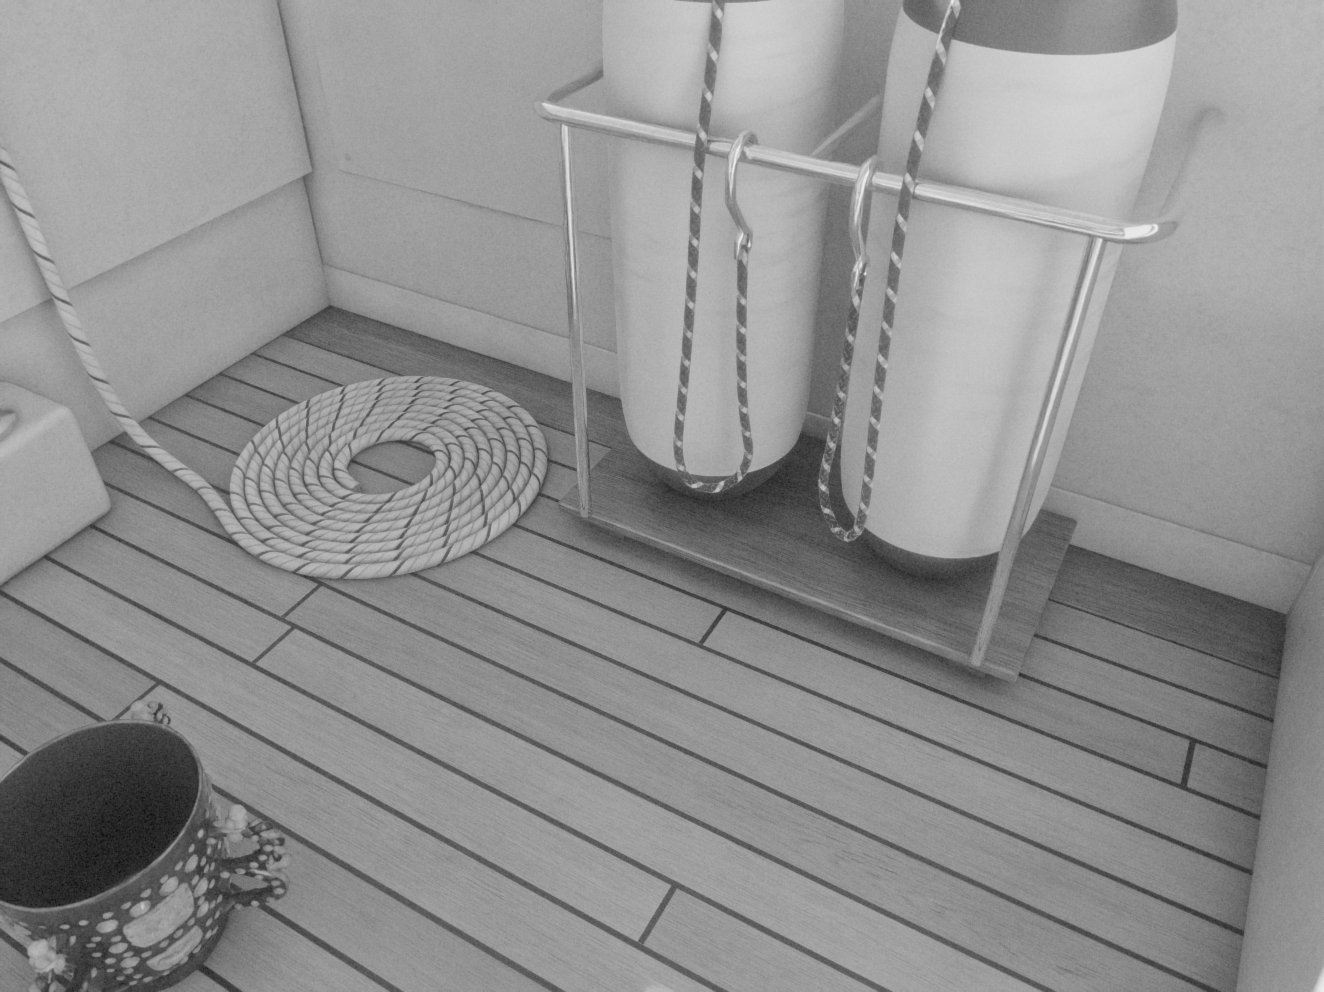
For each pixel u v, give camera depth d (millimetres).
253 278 1264
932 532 834
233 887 744
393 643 927
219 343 1250
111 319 1112
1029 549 964
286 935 717
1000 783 813
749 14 677
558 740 845
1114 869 756
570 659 913
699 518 997
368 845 771
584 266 1144
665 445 926
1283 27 712
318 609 959
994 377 730
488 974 696
